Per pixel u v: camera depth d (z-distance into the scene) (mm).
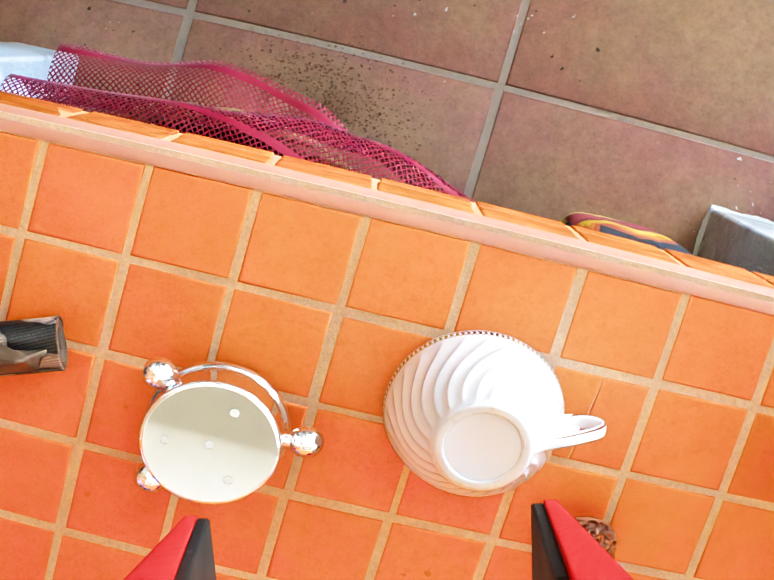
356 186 667
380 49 1558
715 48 1552
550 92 1566
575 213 1563
